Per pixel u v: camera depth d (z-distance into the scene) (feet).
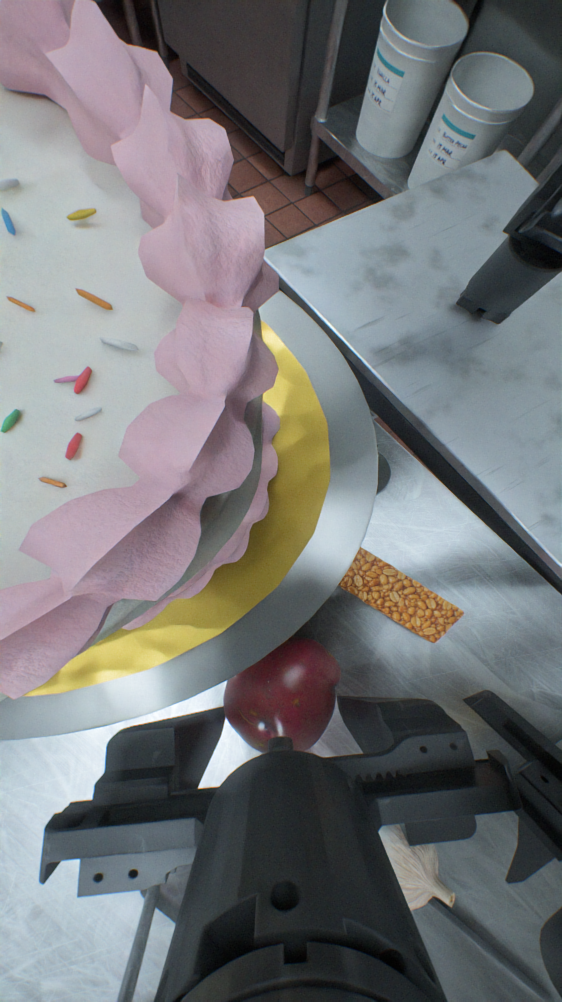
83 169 0.174
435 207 1.019
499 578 0.856
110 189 0.175
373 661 0.802
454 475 1.032
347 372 0.459
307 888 0.199
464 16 2.714
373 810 0.342
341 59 3.238
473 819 0.396
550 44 3.169
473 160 3.028
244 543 0.385
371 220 0.992
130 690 0.393
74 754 0.716
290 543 0.416
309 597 0.425
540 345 1.013
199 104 4.159
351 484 0.445
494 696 0.582
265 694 0.575
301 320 0.459
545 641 0.853
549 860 0.455
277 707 0.559
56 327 0.164
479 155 2.992
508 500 0.954
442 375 0.969
